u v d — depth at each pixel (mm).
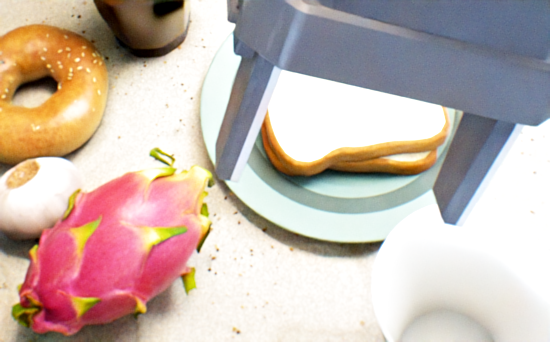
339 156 573
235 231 580
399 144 569
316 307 547
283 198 575
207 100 621
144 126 630
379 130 575
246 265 566
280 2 288
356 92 594
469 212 349
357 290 552
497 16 291
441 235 481
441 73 298
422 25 291
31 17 695
